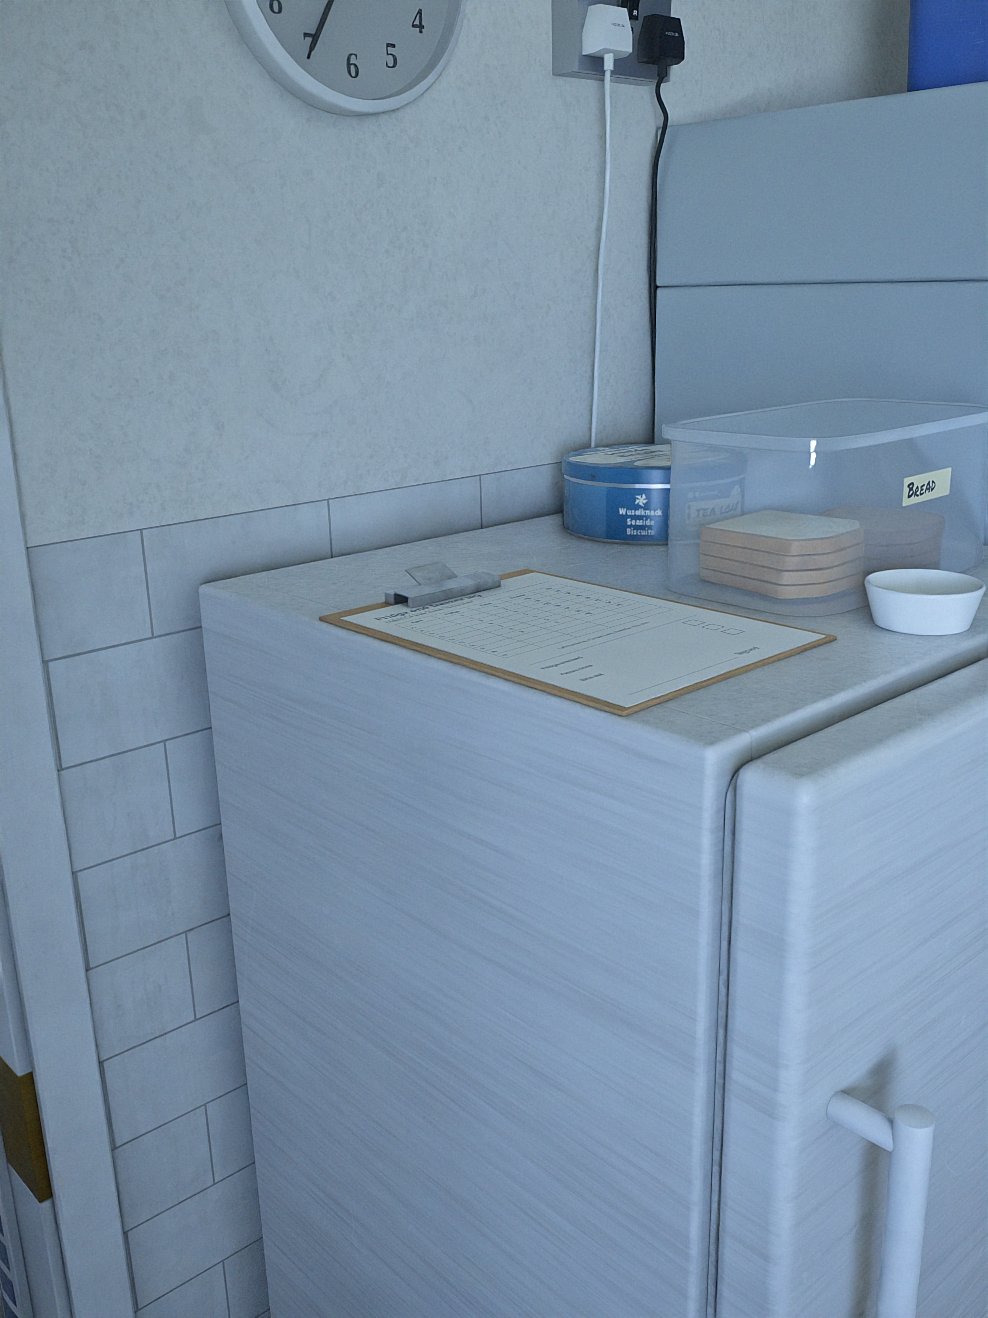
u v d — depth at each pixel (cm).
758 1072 70.0
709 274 134.3
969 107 109.4
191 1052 123.2
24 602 100.8
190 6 101.4
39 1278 121.6
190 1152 125.7
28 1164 115.1
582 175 134.1
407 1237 105.6
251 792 109.4
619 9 124.1
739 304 132.2
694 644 85.4
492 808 83.4
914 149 114.0
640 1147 79.3
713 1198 76.9
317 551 120.9
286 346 114.0
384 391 122.5
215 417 110.7
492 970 87.5
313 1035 110.6
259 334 111.9
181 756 115.4
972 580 90.1
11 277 96.4
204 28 102.5
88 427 103.0
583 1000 80.5
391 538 126.7
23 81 93.9
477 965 88.8
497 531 128.1
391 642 89.1
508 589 102.2
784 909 65.9
